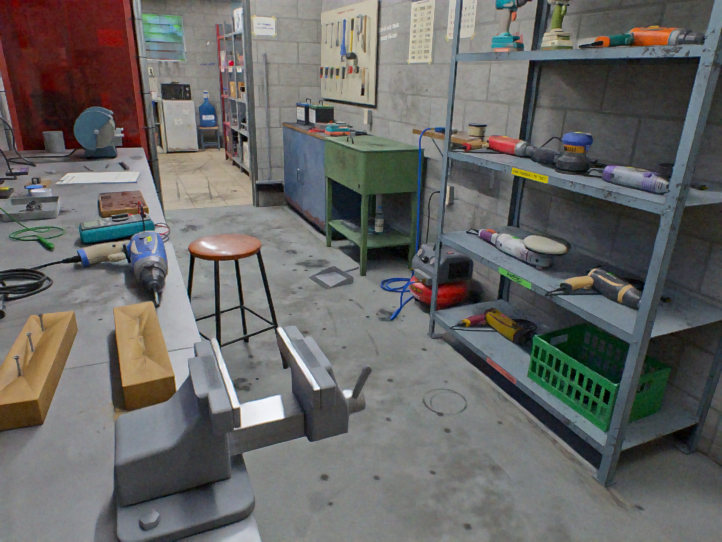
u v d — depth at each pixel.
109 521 0.503
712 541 1.580
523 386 2.118
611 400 1.793
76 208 1.606
